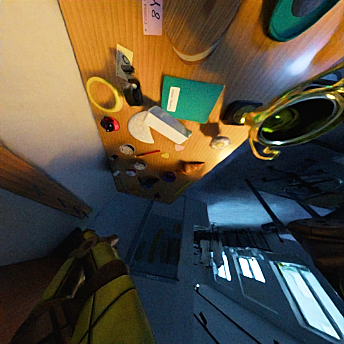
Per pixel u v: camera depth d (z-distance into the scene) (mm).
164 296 1135
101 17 185
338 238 116
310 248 115
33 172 251
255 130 131
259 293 3103
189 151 396
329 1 135
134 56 217
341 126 849
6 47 160
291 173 1259
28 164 250
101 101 305
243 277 3667
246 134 304
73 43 218
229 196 2120
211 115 280
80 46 220
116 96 268
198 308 2531
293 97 101
